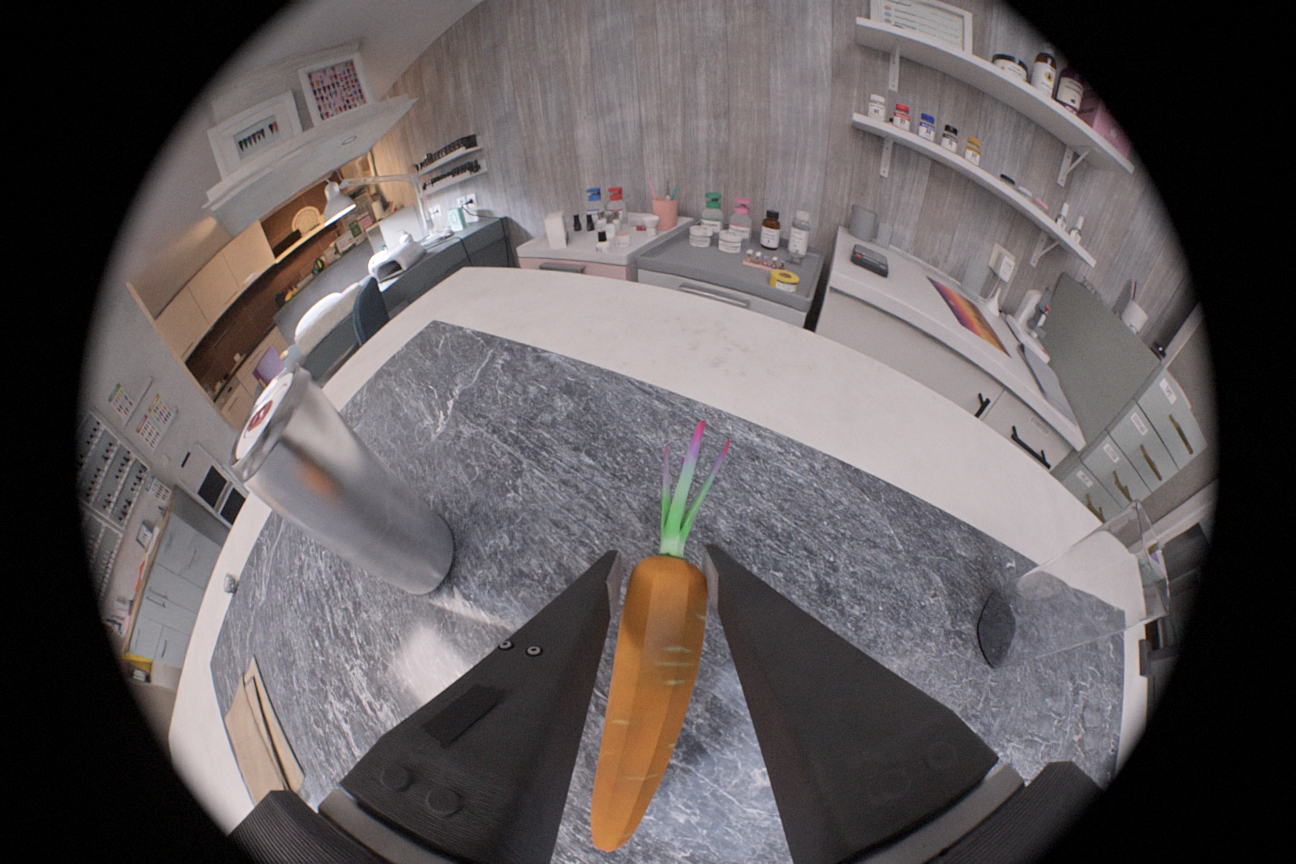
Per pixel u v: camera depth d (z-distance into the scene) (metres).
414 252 0.933
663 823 0.080
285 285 1.541
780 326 0.302
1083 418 0.194
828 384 0.251
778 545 0.174
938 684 0.100
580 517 0.191
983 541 0.148
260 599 0.124
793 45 0.250
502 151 0.878
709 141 0.630
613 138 0.726
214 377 0.958
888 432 0.219
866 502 0.184
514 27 0.315
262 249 0.937
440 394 0.266
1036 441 0.305
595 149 0.782
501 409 0.247
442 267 1.047
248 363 1.226
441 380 0.278
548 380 0.263
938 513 0.170
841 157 0.482
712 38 0.312
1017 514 0.153
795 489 0.194
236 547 0.153
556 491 0.202
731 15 0.222
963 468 0.191
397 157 0.998
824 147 0.485
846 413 0.232
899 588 0.146
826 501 0.187
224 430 0.731
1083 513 0.117
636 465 0.211
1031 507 0.152
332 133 0.268
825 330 0.523
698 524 0.185
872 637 0.132
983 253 0.394
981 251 0.396
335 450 0.086
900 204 0.483
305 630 0.124
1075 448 0.208
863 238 0.564
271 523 0.180
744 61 0.354
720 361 0.270
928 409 0.232
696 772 0.101
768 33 0.243
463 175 0.929
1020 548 0.134
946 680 0.099
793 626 0.055
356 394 0.288
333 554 0.169
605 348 0.287
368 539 0.105
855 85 0.275
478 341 0.311
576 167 0.869
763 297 0.548
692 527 0.185
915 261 0.539
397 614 0.149
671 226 0.789
